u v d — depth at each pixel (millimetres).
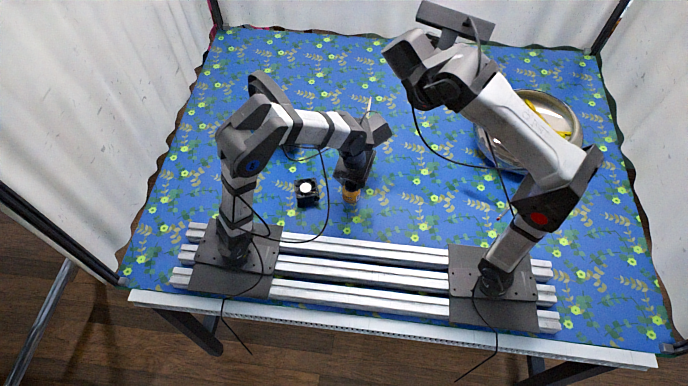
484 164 1256
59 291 1798
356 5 1467
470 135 1314
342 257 1096
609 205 1179
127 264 1106
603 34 1415
